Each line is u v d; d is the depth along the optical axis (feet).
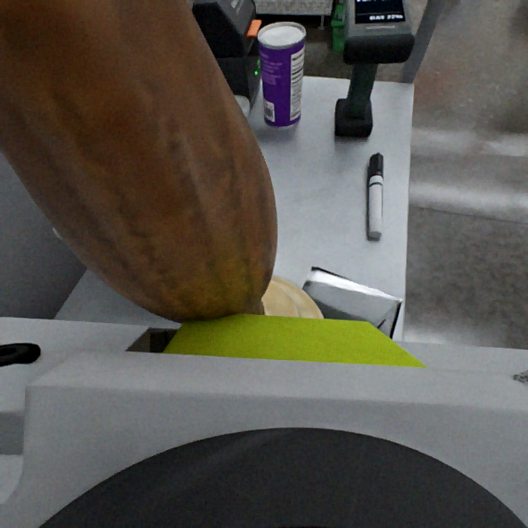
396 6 1.058
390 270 1.027
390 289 0.990
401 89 1.586
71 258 1.531
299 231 1.148
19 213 1.231
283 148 1.413
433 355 0.191
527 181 5.158
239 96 1.513
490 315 4.000
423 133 6.048
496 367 0.181
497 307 4.050
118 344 0.167
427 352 0.196
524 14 8.172
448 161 5.575
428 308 4.120
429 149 5.789
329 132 1.449
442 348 0.206
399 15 1.027
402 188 1.220
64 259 1.490
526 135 5.750
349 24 1.043
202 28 1.262
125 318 1.014
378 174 1.190
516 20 8.041
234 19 1.256
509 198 5.001
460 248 4.577
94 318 1.024
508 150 5.586
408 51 0.981
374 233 1.074
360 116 1.368
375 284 1.004
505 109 6.205
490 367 0.180
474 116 6.181
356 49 0.994
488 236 4.648
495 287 4.201
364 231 1.123
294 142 1.430
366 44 0.981
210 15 1.214
